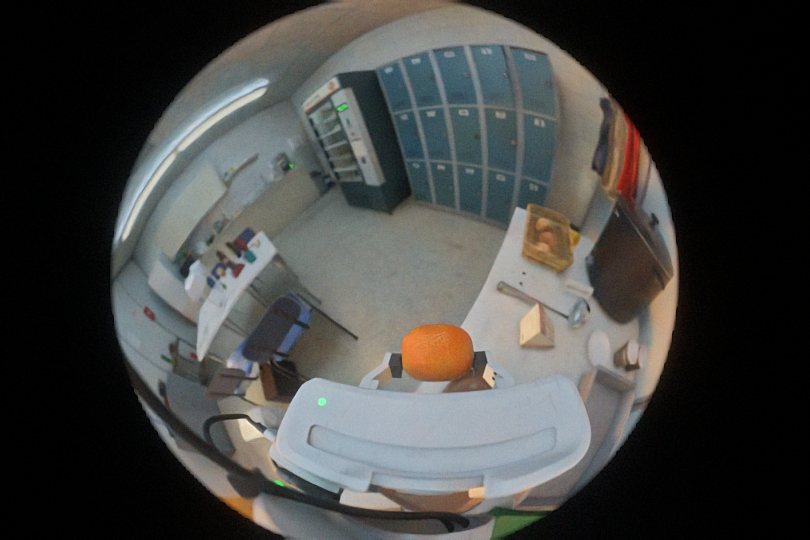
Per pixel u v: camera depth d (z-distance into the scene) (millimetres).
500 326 389
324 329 1409
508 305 413
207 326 800
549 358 290
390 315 1340
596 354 214
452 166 1379
